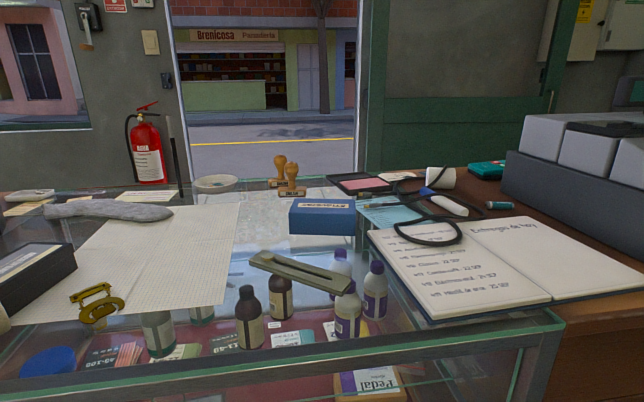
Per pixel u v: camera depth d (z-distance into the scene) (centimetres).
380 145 200.6
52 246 44.6
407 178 82.5
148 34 174.2
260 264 46.0
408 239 50.9
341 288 40.6
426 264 45.0
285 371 32.4
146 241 54.5
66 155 189.3
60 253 43.8
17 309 38.2
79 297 40.5
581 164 55.0
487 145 202.6
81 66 175.4
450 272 43.1
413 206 65.1
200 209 67.0
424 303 37.6
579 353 38.9
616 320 36.9
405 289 41.2
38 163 188.6
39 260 41.3
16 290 38.1
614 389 42.3
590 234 53.4
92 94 180.7
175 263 48.0
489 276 42.2
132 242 54.2
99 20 167.8
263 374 32.1
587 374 40.4
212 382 31.5
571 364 39.3
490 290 39.5
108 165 194.5
